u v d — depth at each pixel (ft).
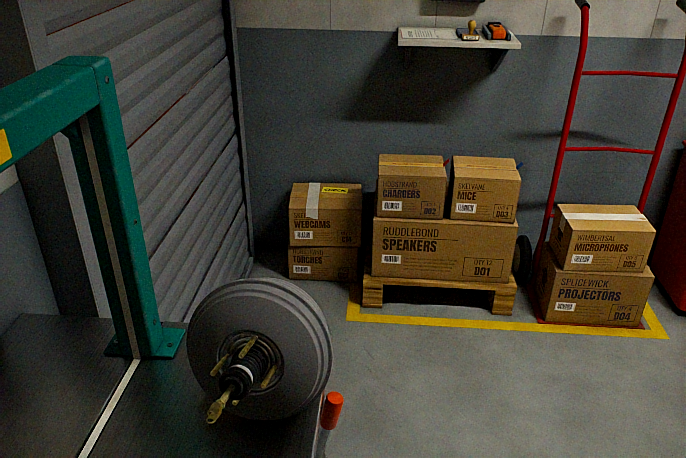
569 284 7.193
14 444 2.703
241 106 7.573
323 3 7.217
